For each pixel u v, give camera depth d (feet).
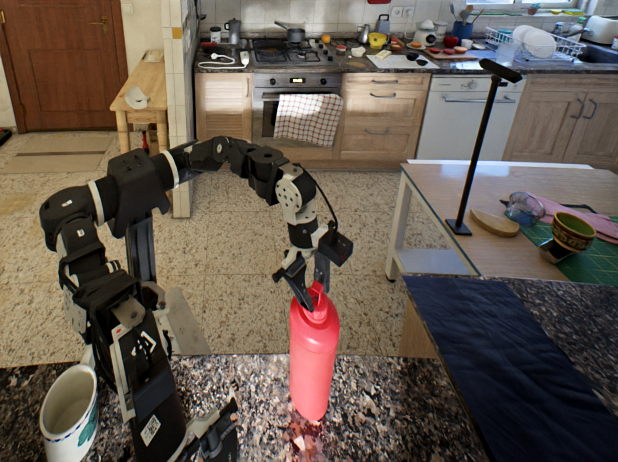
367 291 5.837
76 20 8.963
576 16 9.030
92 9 8.872
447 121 7.771
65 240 2.241
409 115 7.798
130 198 2.665
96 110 9.828
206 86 7.500
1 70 9.398
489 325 2.743
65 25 9.004
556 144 8.037
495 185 5.028
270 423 2.196
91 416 2.074
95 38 9.130
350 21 9.064
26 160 8.891
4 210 7.437
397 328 5.371
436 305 2.847
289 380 2.370
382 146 8.043
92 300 1.673
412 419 2.239
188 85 6.805
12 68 9.358
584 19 8.634
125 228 2.714
